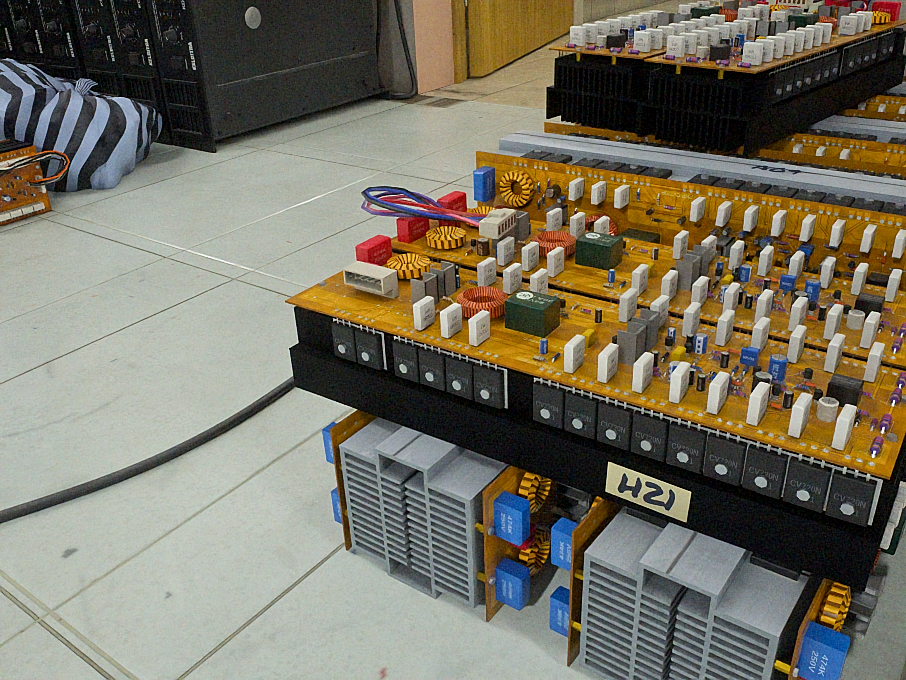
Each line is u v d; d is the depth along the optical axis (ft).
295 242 4.165
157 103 5.886
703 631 1.528
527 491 1.849
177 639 1.913
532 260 2.135
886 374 1.624
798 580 1.527
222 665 1.842
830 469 1.421
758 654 1.455
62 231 4.454
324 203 4.695
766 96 2.491
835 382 1.520
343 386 2.038
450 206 2.468
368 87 6.859
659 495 1.618
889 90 3.305
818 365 1.665
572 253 2.235
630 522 1.690
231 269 3.885
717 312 1.891
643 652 1.630
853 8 3.105
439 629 1.914
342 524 2.116
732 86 2.459
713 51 2.559
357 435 2.005
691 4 3.414
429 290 1.945
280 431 2.665
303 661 1.845
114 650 1.889
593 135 2.846
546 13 9.255
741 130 2.583
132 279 3.825
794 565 1.510
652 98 2.658
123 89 6.114
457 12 7.368
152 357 3.142
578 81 2.862
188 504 2.352
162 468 2.509
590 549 1.625
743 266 2.023
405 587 2.036
